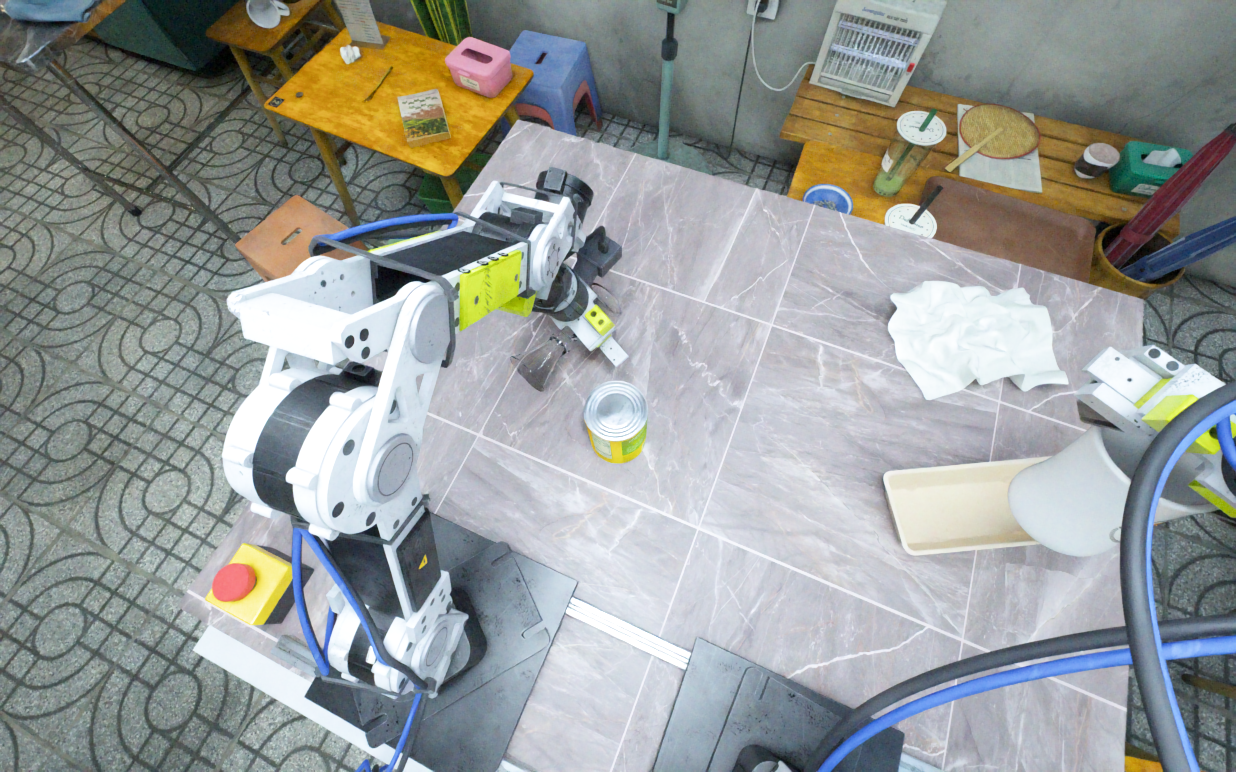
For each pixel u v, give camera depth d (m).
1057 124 1.380
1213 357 1.527
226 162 1.986
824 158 1.226
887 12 1.248
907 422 0.678
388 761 0.550
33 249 1.845
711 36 1.601
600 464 0.669
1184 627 0.165
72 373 1.635
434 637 0.423
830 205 1.165
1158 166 1.222
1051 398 0.685
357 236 0.330
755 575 0.609
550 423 0.694
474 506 0.653
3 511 1.463
